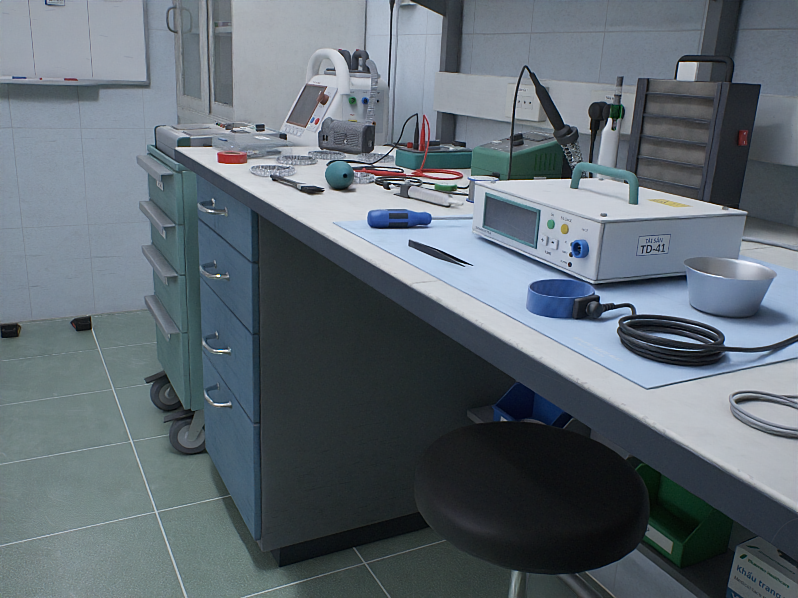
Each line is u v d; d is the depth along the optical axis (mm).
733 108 1053
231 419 1741
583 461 1088
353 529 1789
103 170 3143
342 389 1650
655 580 1563
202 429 2166
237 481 1747
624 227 776
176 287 2022
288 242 1492
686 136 1109
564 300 686
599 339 641
